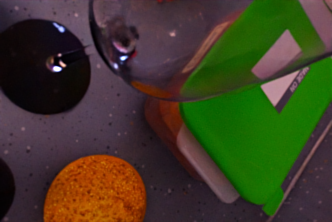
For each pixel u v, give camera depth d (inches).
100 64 13.23
